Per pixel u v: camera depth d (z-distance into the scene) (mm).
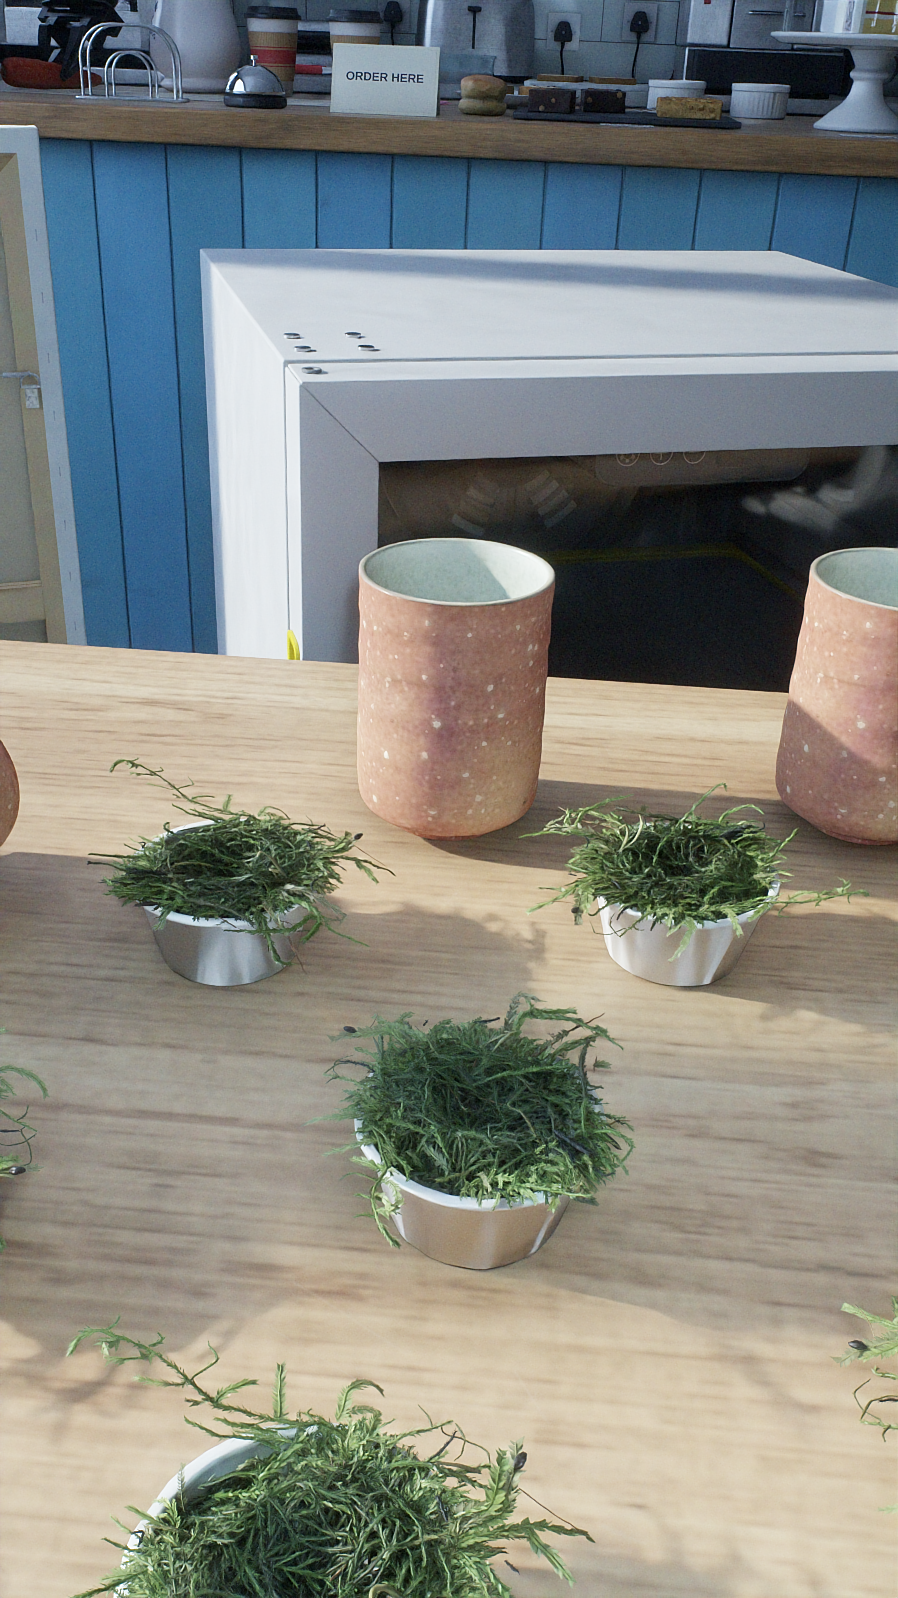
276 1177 354
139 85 3294
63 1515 272
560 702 616
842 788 494
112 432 1979
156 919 414
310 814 520
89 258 1865
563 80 3266
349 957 440
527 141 1721
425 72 1786
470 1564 233
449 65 3390
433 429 676
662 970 428
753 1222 347
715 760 572
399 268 975
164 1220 340
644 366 709
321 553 692
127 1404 294
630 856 435
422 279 935
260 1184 352
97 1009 412
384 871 486
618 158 1721
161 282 1872
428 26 3363
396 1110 332
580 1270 331
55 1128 367
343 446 669
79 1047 396
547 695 622
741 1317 321
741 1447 291
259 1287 323
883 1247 341
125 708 594
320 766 554
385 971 434
